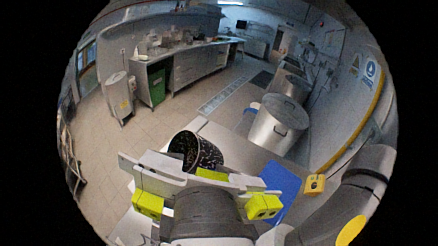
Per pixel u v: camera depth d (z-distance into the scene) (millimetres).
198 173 102
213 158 201
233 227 56
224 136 480
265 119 858
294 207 308
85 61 2563
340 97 649
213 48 2248
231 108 2154
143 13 836
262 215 94
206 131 482
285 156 1145
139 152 1281
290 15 2949
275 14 3522
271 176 390
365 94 302
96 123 1296
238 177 140
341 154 405
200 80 2668
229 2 3412
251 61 4409
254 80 3104
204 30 2548
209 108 2056
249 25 4493
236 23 4447
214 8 2200
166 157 122
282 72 1670
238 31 4937
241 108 2202
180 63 1737
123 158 94
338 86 710
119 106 1250
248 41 4504
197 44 1908
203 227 52
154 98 1777
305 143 1059
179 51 1539
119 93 1151
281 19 3578
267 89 2918
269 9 3279
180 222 58
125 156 97
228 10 4261
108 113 1539
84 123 1145
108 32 532
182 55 1668
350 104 481
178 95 2178
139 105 1837
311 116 1276
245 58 4572
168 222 58
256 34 4677
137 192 79
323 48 1294
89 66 3426
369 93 258
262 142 948
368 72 237
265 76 3495
